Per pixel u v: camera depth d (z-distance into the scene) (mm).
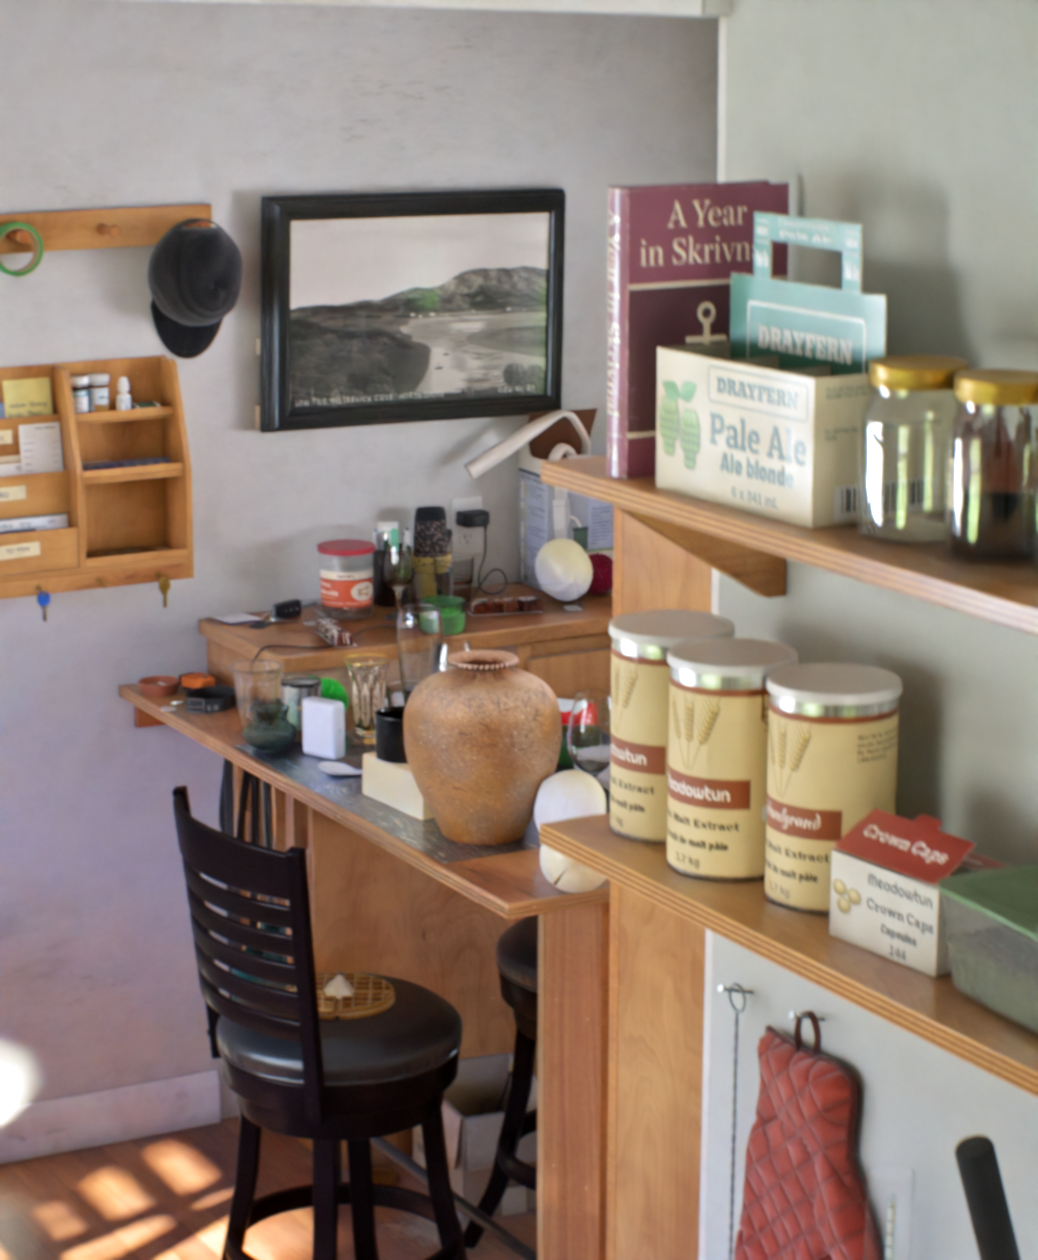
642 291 2334
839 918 2218
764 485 2205
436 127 5667
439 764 4502
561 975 4582
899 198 2292
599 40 5806
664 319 2350
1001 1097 2300
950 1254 2381
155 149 5392
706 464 2265
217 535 5607
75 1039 5664
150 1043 5746
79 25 5271
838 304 2211
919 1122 2401
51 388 5377
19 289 5315
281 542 5677
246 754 5087
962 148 2216
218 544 5612
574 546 5738
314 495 5693
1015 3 2140
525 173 5783
